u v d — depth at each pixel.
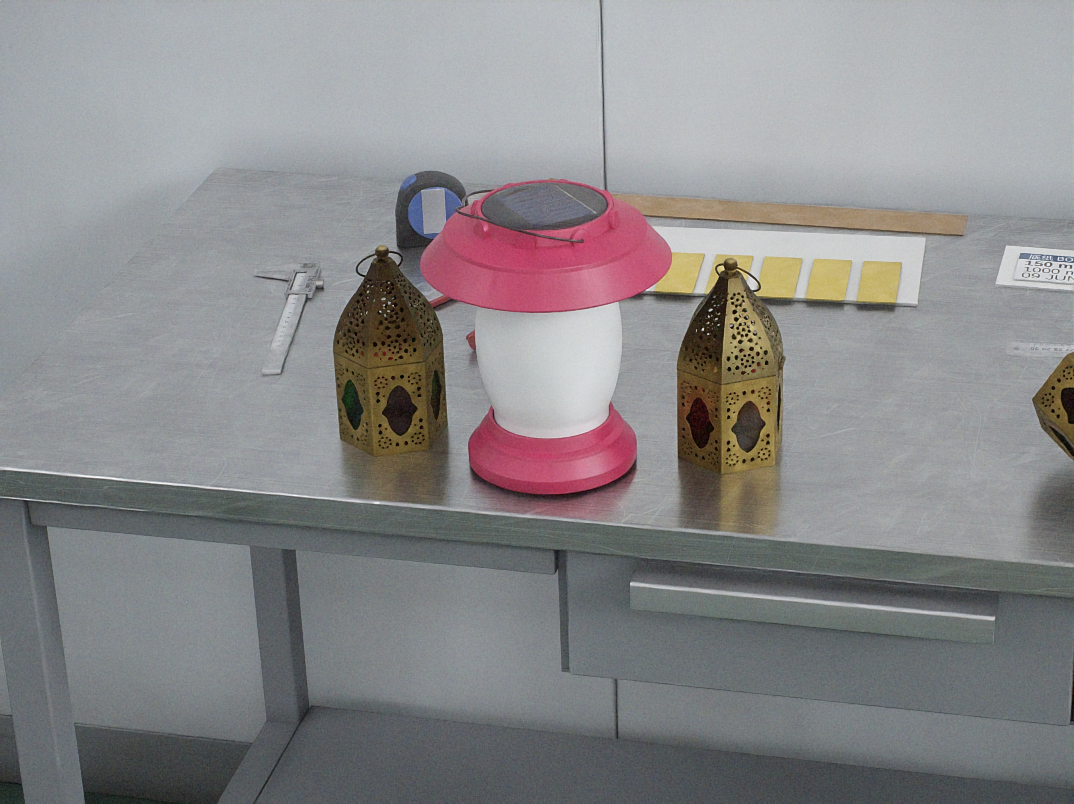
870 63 2.463
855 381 2.157
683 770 2.774
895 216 2.470
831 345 2.221
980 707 1.974
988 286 2.321
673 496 1.988
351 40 2.583
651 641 2.019
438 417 2.085
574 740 2.832
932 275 2.346
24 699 2.199
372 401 2.040
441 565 2.845
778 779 2.753
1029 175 2.476
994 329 2.239
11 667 2.187
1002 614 1.932
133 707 3.042
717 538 1.938
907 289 2.311
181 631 2.974
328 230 2.488
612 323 1.970
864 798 2.717
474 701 2.919
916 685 1.979
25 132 2.721
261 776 2.789
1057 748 2.762
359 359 2.032
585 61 2.532
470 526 1.986
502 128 2.587
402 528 2.002
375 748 2.830
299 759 2.816
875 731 2.808
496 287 1.897
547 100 2.561
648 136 2.553
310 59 2.603
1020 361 2.181
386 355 2.026
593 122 2.560
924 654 1.964
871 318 2.268
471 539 1.992
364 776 2.783
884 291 2.304
